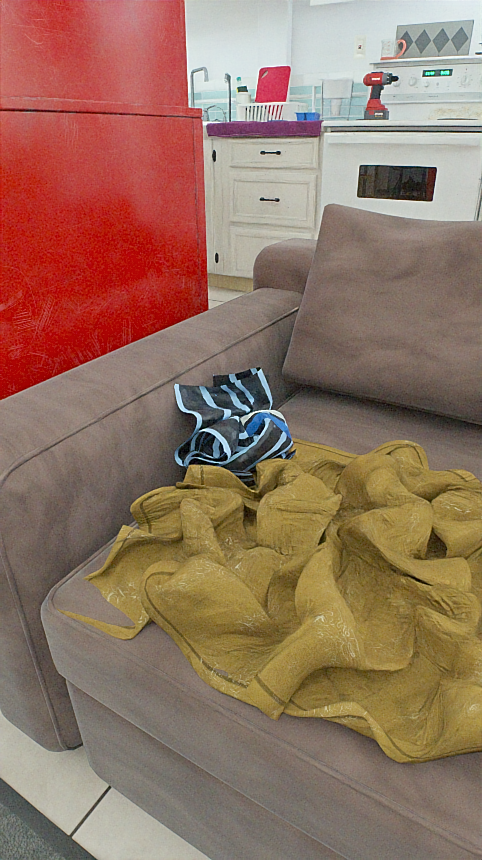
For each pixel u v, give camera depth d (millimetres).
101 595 545
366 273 820
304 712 404
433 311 789
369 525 524
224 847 584
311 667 414
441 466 750
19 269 706
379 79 2577
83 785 759
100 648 506
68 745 729
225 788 524
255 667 467
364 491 597
